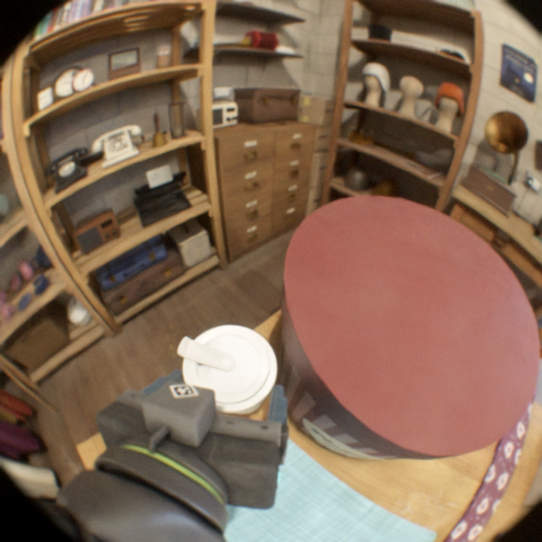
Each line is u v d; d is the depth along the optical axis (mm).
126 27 378
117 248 923
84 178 640
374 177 1787
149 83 813
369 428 103
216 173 1155
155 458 60
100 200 1023
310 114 1446
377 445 112
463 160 1134
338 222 245
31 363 632
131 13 271
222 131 1093
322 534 136
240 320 1305
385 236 234
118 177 1044
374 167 1737
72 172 577
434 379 121
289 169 1481
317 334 148
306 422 222
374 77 1039
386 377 126
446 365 128
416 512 138
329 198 2087
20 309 543
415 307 167
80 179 614
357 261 202
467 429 89
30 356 623
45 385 701
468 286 187
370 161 1732
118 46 495
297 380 191
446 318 159
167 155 1216
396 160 1273
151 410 83
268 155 1279
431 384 119
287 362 218
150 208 1117
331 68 1419
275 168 1386
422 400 111
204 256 1482
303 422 235
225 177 1160
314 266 194
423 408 107
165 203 1145
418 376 124
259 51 898
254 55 1028
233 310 1350
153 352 1089
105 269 988
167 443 72
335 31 1123
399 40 874
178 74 747
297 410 234
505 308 165
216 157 1078
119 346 1069
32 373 641
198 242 1377
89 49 372
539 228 723
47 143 547
